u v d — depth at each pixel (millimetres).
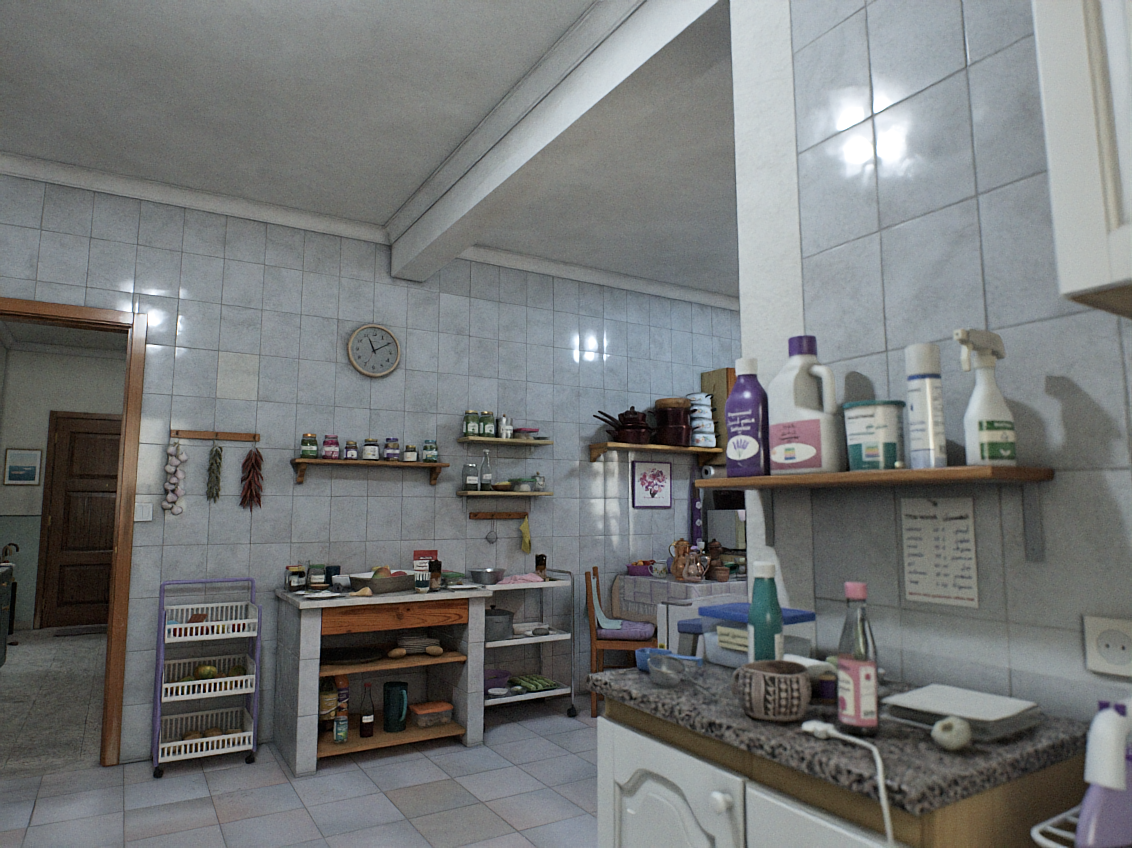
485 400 4571
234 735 3367
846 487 1508
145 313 3634
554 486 4768
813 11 1660
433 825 2764
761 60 1794
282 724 3546
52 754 3505
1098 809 764
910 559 1371
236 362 3835
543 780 3228
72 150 3330
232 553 3732
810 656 1558
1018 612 1201
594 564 4867
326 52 2623
